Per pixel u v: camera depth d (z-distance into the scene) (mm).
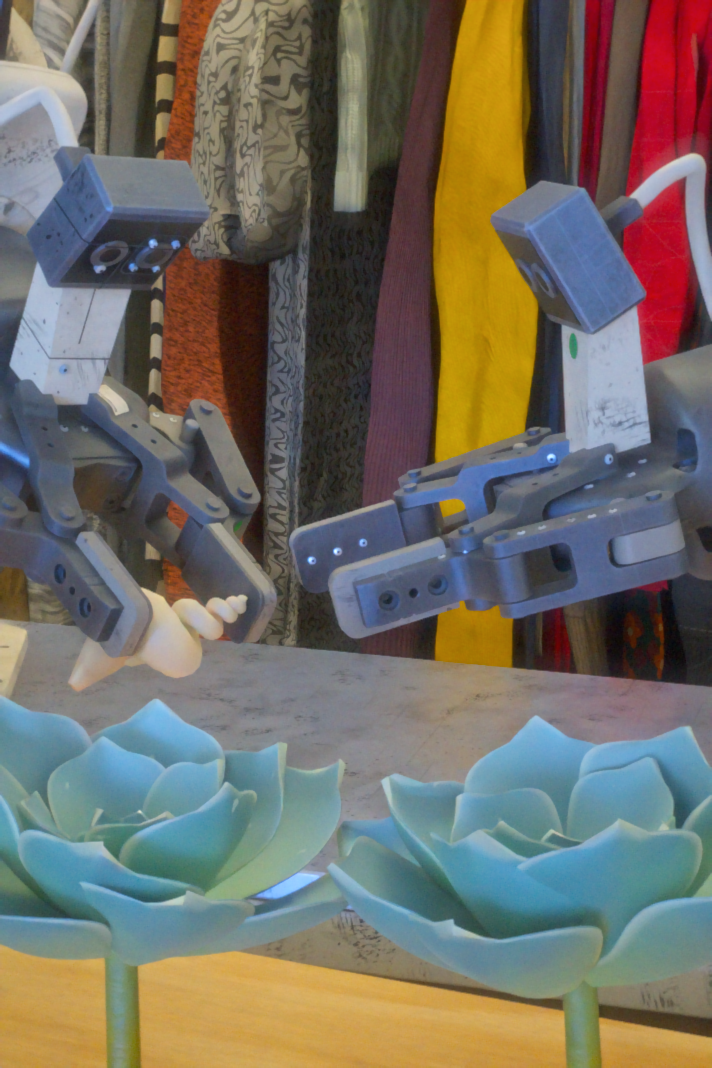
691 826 518
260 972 962
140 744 586
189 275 1834
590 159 1787
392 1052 889
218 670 1379
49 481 741
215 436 808
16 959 969
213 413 820
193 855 524
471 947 486
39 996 932
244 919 521
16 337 782
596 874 495
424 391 1799
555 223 721
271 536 1958
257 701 1316
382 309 1791
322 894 552
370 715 1294
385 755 1222
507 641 1779
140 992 938
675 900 492
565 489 733
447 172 1717
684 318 1673
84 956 530
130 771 572
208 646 1433
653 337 1684
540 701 1331
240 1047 890
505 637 1779
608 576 701
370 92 1904
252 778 570
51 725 573
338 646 2114
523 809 555
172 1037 897
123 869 505
